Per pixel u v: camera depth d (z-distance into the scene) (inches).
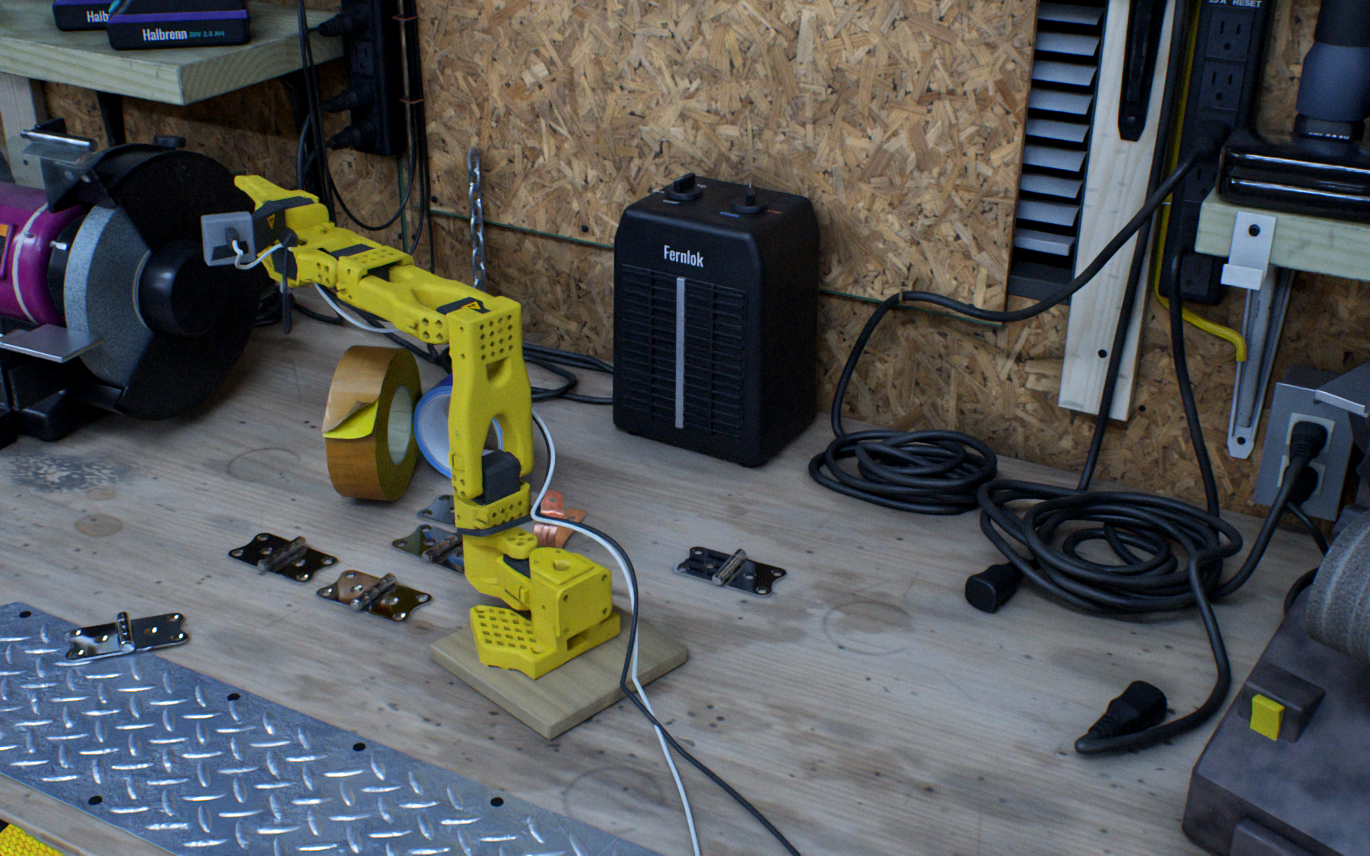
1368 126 47.78
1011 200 53.80
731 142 58.30
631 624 46.91
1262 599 49.47
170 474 56.32
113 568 50.60
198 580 49.99
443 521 53.27
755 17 55.90
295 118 67.95
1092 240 52.61
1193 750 42.68
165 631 47.15
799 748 42.62
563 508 51.56
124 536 52.41
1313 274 50.23
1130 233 47.67
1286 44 48.03
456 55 62.94
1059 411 56.40
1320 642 34.80
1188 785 41.36
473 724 43.46
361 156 67.99
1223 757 37.99
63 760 41.80
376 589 48.93
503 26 61.31
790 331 56.24
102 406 56.22
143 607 48.58
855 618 48.33
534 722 42.99
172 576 50.20
